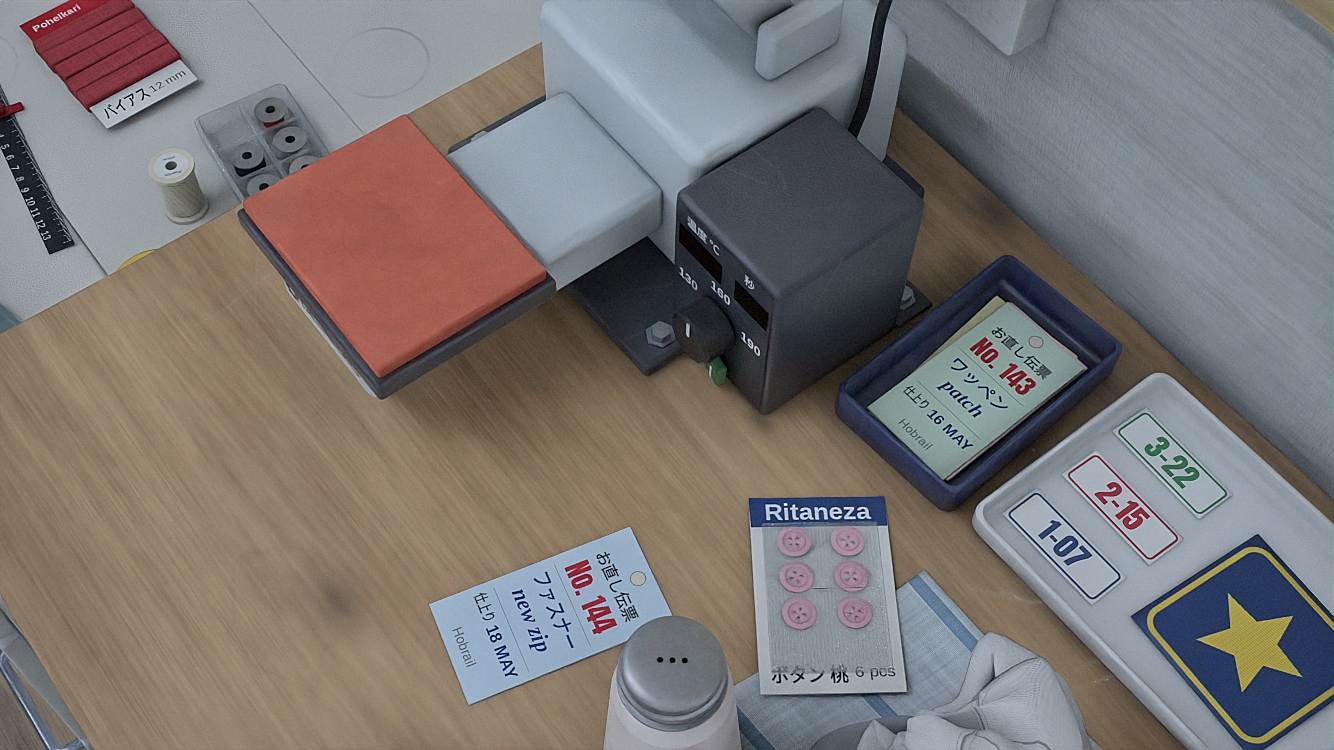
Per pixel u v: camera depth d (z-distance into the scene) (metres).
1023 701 0.558
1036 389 0.751
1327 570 0.709
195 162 1.004
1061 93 0.758
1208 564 0.709
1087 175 0.775
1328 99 0.627
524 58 0.867
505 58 1.056
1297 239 0.682
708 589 0.701
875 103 0.761
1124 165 0.749
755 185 0.695
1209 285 0.744
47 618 0.688
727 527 0.718
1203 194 0.715
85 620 0.688
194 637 0.685
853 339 0.748
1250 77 0.655
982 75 0.801
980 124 0.824
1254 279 0.717
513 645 0.684
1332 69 0.618
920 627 0.692
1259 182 0.682
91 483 0.724
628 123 0.731
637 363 0.756
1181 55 0.680
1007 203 0.842
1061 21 0.731
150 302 0.777
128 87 1.027
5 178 0.994
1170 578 0.705
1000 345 0.764
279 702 0.670
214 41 1.059
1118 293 0.805
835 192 0.694
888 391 0.749
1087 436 0.740
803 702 0.673
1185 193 0.724
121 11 1.058
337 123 1.023
